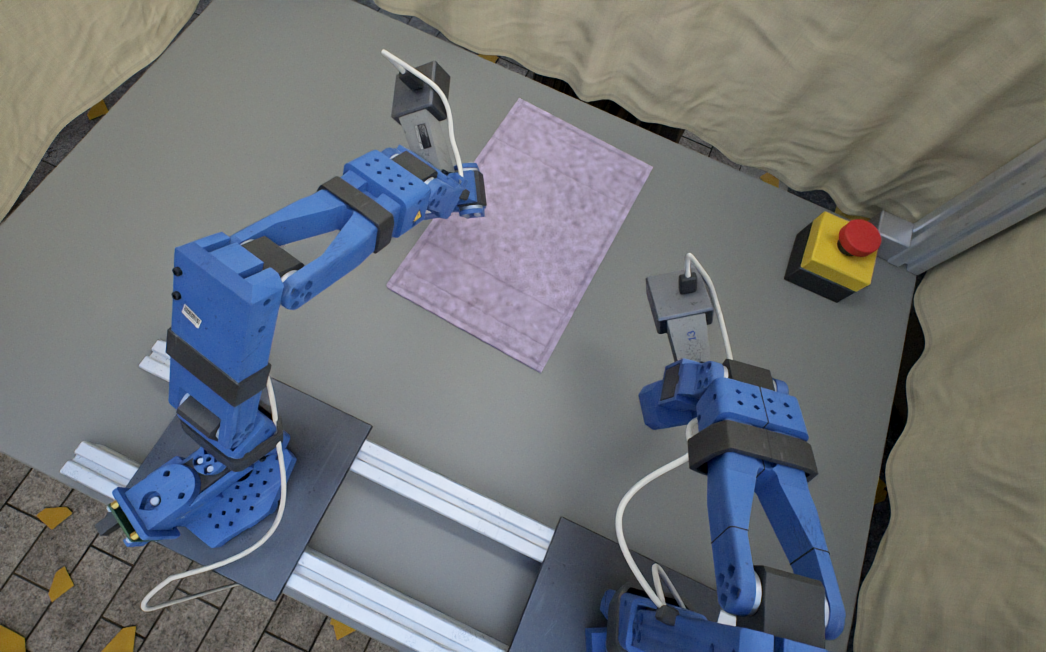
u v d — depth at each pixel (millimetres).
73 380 514
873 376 605
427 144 444
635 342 588
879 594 502
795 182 670
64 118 597
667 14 562
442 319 574
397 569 490
